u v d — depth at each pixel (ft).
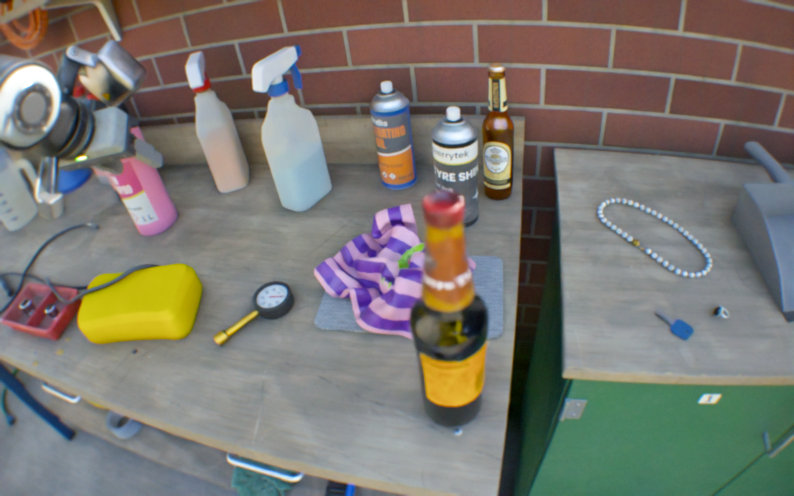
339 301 2.006
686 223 1.935
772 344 1.360
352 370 1.735
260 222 2.559
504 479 3.844
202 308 2.082
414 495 1.420
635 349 1.479
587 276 1.778
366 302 1.933
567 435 1.880
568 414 1.746
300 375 1.740
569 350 1.525
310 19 2.418
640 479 2.095
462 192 2.149
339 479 1.479
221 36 2.597
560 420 1.766
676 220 1.960
